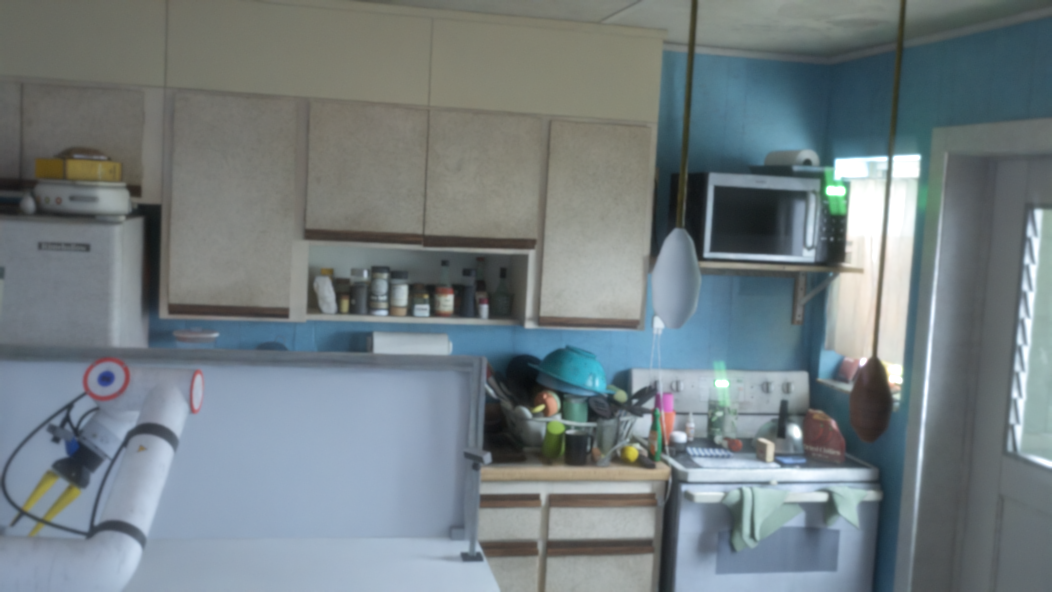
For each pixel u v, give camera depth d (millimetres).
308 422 3186
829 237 3977
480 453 3063
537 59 3827
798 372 4427
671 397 4082
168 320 3935
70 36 3491
